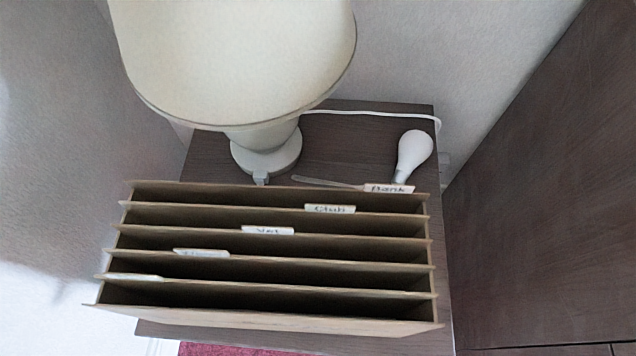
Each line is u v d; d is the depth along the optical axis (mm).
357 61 635
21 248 470
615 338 384
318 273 383
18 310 472
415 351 477
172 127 883
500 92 672
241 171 610
